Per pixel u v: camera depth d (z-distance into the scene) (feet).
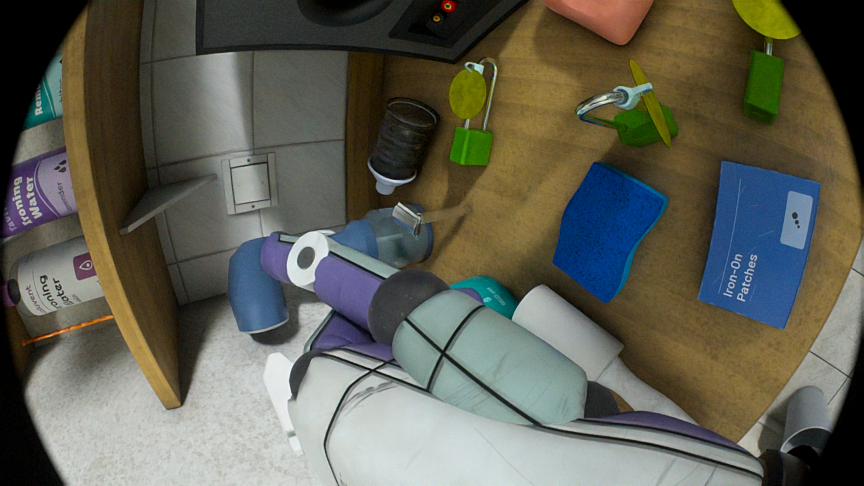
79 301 0.693
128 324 0.650
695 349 0.664
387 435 0.164
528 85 0.912
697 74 0.505
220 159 1.255
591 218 0.783
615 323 0.870
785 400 1.878
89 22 0.303
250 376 1.055
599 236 0.775
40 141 0.594
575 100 0.804
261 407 0.940
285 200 1.554
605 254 0.772
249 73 1.163
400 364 0.207
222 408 0.895
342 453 0.171
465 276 1.400
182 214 1.227
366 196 1.802
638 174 0.720
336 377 0.198
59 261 0.598
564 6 0.643
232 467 0.709
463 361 0.180
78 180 0.444
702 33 0.450
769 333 0.482
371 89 1.538
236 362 1.104
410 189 1.584
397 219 1.136
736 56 0.407
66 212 0.586
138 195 0.890
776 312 0.424
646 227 0.664
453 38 0.947
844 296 1.314
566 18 0.723
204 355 1.098
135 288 0.722
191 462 0.675
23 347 0.645
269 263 0.319
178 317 1.275
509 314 1.113
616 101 0.413
